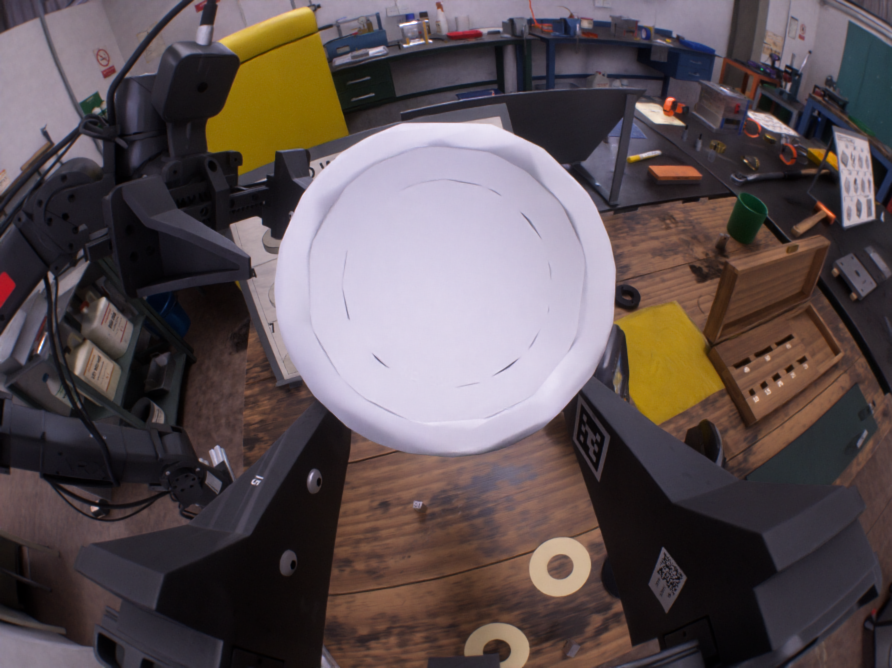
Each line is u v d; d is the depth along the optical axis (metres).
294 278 0.060
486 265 0.066
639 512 0.062
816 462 0.346
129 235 0.126
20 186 0.114
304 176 0.206
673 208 0.699
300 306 0.061
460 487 0.436
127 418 1.042
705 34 2.212
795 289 0.486
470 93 2.531
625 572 0.068
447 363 0.065
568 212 0.062
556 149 0.722
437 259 0.066
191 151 0.171
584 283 0.063
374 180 0.061
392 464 0.462
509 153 0.061
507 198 0.064
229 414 1.463
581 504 0.403
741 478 0.375
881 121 0.877
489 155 0.062
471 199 0.064
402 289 0.065
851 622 0.459
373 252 0.064
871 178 0.587
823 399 0.401
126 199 0.114
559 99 0.514
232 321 1.794
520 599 0.347
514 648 0.310
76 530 1.094
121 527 1.137
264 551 0.056
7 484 1.213
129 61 0.117
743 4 1.753
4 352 0.663
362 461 0.468
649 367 0.493
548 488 0.421
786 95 1.578
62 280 0.922
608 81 2.449
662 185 0.753
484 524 0.406
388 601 0.359
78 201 0.139
